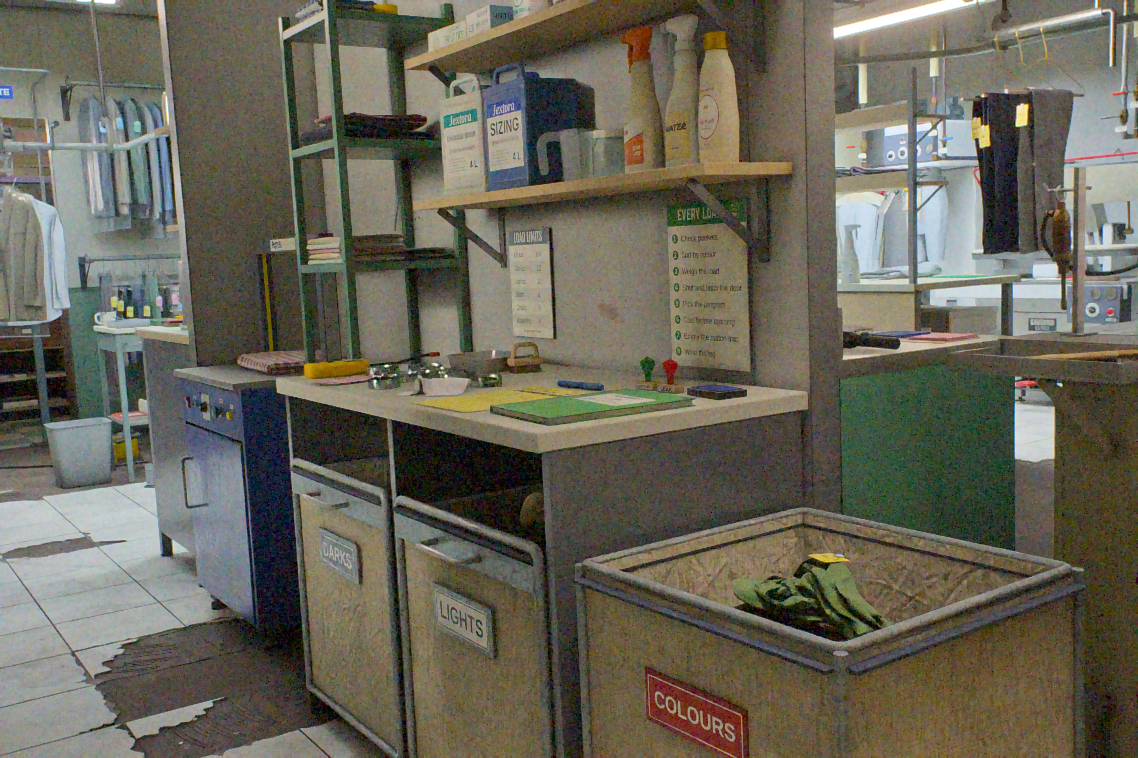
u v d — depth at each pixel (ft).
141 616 12.185
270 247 11.887
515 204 9.205
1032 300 23.763
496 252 9.665
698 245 7.527
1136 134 20.501
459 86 10.060
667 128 7.074
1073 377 6.306
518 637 6.287
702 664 5.103
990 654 4.992
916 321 17.029
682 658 5.206
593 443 5.990
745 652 4.851
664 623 5.280
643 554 5.994
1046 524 14.240
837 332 6.938
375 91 11.505
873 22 22.446
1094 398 7.149
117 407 25.353
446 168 9.176
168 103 12.074
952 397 7.615
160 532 14.616
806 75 6.633
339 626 8.565
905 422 7.369
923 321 18.132
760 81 6.948
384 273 11.790
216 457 11.221
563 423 6.017
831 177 6.810
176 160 12.061
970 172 25.571
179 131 11.982
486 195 8.466
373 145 9.680
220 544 11.419
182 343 12.696
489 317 10.047
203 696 9.887
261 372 11.310
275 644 10.879
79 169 24.573
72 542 15.717
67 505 18.128
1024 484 16.498
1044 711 5.285
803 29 6.619
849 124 17.638
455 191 9.103
